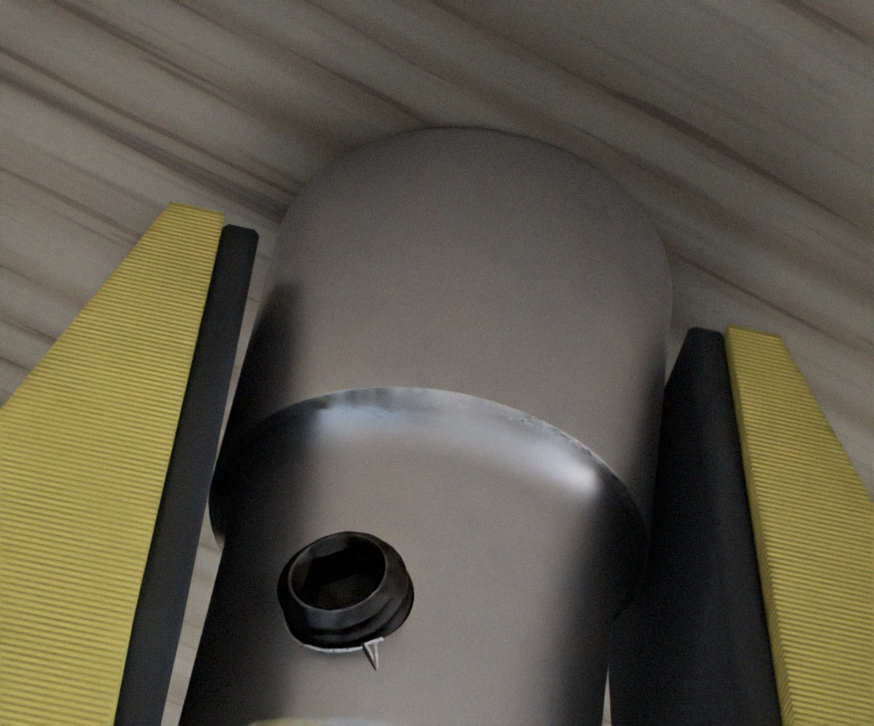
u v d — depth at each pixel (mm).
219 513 100
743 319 110
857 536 90
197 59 101
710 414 97
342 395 92
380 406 91
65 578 77
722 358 101
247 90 102
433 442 90
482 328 93
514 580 87
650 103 99
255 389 97
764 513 90
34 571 77
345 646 84
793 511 91
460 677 83
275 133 105
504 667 85
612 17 95
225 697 86
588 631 90
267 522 91
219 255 99
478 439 90
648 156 101
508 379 91
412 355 92
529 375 92
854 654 83
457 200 98
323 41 99
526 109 100
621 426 95
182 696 153
